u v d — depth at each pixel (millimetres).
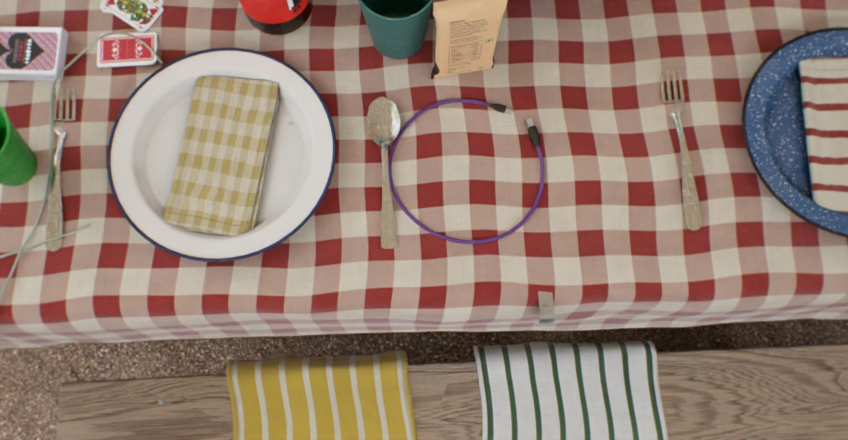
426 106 959
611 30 984
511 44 980
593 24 987
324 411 1155
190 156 930
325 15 992
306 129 939
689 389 1161
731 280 897
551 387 1162
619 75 968
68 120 955
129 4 996
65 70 974
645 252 909
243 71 954
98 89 968
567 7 993
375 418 1152
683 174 922
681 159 926
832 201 907
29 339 983
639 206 925
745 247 909
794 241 912
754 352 1174
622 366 1166
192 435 1148
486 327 1009
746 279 896
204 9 995
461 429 1148
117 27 989
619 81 966
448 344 1632
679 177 934
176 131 948
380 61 975
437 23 831
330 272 903
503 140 947
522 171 937
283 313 907
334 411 1155
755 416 1151
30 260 912
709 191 929
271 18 939
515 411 1153
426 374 1169
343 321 948
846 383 1162
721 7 991
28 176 925
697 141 946
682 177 923
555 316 947
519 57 976
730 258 905
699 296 901
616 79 967
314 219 923
